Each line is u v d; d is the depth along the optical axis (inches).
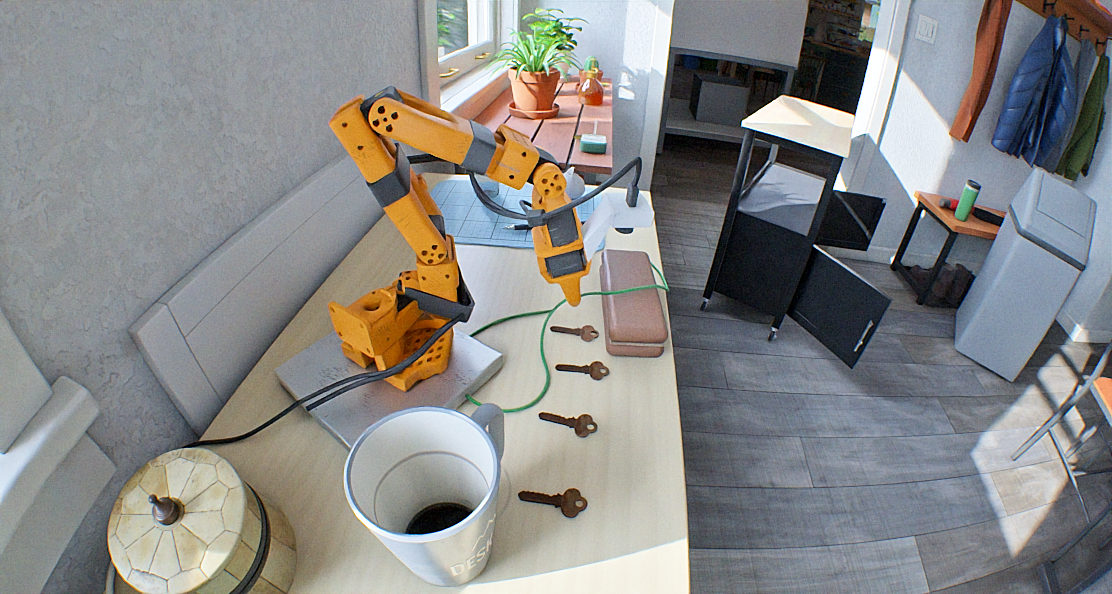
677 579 10.36
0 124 5.79
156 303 12.23
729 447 45.56
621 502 12.52
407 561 8.50
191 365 13.44
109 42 8.75
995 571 26.00
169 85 11.62
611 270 20.33
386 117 11.75
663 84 69.17
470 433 9.77
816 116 57.85
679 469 13.46
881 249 77.96
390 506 10.13
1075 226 36.34
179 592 6.55
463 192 30.37
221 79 14.02
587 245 15.05
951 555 29.71
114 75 9.29
